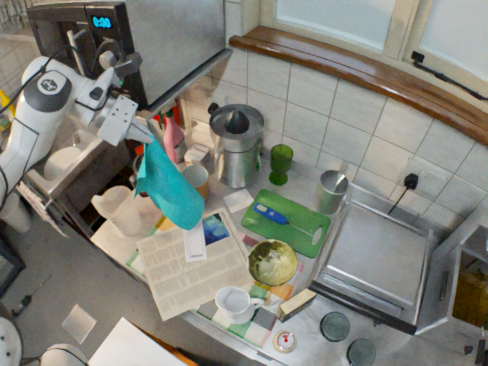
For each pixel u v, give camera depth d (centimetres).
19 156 42.3
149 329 156.6
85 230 136.1
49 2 57.7
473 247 68.6
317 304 82.4
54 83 41.4
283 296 84.0
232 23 82.4
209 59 85.6
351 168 100.7
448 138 71.0
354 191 103.6
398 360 70.0
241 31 83.8
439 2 57.6
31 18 61.4
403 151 83.5
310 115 93.9
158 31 59.7
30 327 146.9
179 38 67.2
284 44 81.3
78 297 164.8
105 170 139.2
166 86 71.7
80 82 48.6
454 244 74.1
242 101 104.9
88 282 171.9
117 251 91.6
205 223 98.9
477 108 68.1
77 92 47.9
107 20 49.0
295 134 103.5
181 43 68.9
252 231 97.5
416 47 70.2
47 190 106.2
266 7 84.3
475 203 78.8
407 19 64.2
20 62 154.6
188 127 133.3
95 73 65.1
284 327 78.3
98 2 49.0
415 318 61.0
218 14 76.3
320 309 81.4
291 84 88.9
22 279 167.3
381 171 94.0
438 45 67.0
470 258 70.5
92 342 147.9
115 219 84.3
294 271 82.3
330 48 81.3
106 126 52.9
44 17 58.1
